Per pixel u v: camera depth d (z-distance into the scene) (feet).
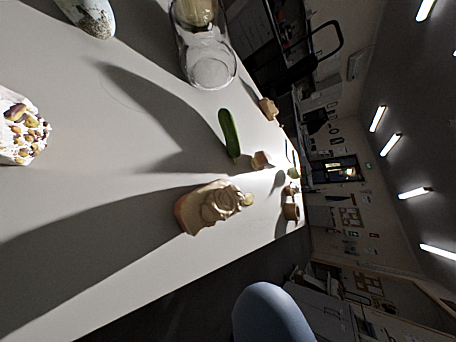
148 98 0.545
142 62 0.552
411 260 12.113
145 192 0.474
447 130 6.602
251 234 1.009
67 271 0.312
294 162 3.038
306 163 6.768
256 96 1.716
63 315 0.297
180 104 0.675
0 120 0.186
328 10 9.293
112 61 0.464
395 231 13.254
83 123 0.378
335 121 20.552
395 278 10.646
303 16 5.542
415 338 5.470
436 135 7.262
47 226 0.301
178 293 2.704
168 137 0.587
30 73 0.319
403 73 8.647
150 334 2.224
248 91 1.510
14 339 0.250
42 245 0.291
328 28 10.209
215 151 0.836
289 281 7.185
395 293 12.000
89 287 0.334
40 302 0.278
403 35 7.990
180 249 0.541
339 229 15.814
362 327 4.472
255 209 1.135
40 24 0.346
